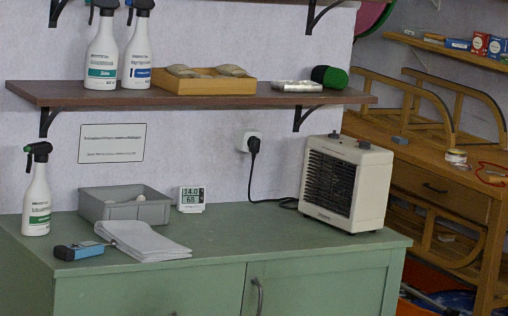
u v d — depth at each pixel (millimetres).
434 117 5633
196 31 3400
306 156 3504
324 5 3613
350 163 3381
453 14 5503
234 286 3158
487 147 5231
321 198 3470
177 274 3052
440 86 5592
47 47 3170
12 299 3102
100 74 3122
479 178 4614
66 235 3111
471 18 5404
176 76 3256
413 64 5748
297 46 3599
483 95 5261
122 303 2986
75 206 3338
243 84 3304
